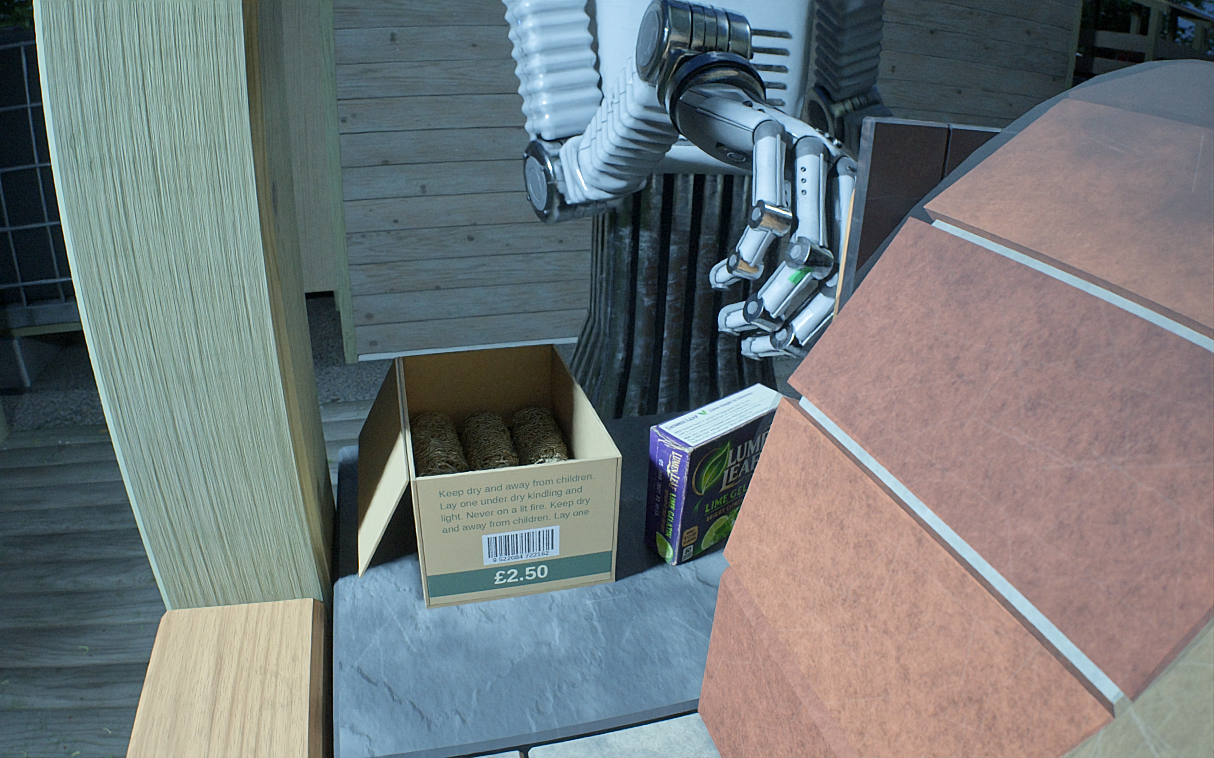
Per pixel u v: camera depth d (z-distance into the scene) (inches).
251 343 11.67
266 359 11.85
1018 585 5.46
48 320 94.43
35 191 87.78
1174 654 4.15
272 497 12.89
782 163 13.68
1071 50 118.29
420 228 102.94
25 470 76.79
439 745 10.63
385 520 12.54
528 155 30.27
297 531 13.31
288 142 13.35
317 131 114.66
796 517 8.48
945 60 112.80
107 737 45.61
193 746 10.25
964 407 6.75
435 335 109.66
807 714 7.82
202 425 11.99
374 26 89.83
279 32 12.23
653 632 13.10
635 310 33.19
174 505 12.42
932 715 6.01
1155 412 5.01
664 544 14.84
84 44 9.10
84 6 8.88
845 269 8.90
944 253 7.81
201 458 12.22
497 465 15.34
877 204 8.46
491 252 106.80
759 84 17.66
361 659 12.20
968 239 7.63
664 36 18.61
